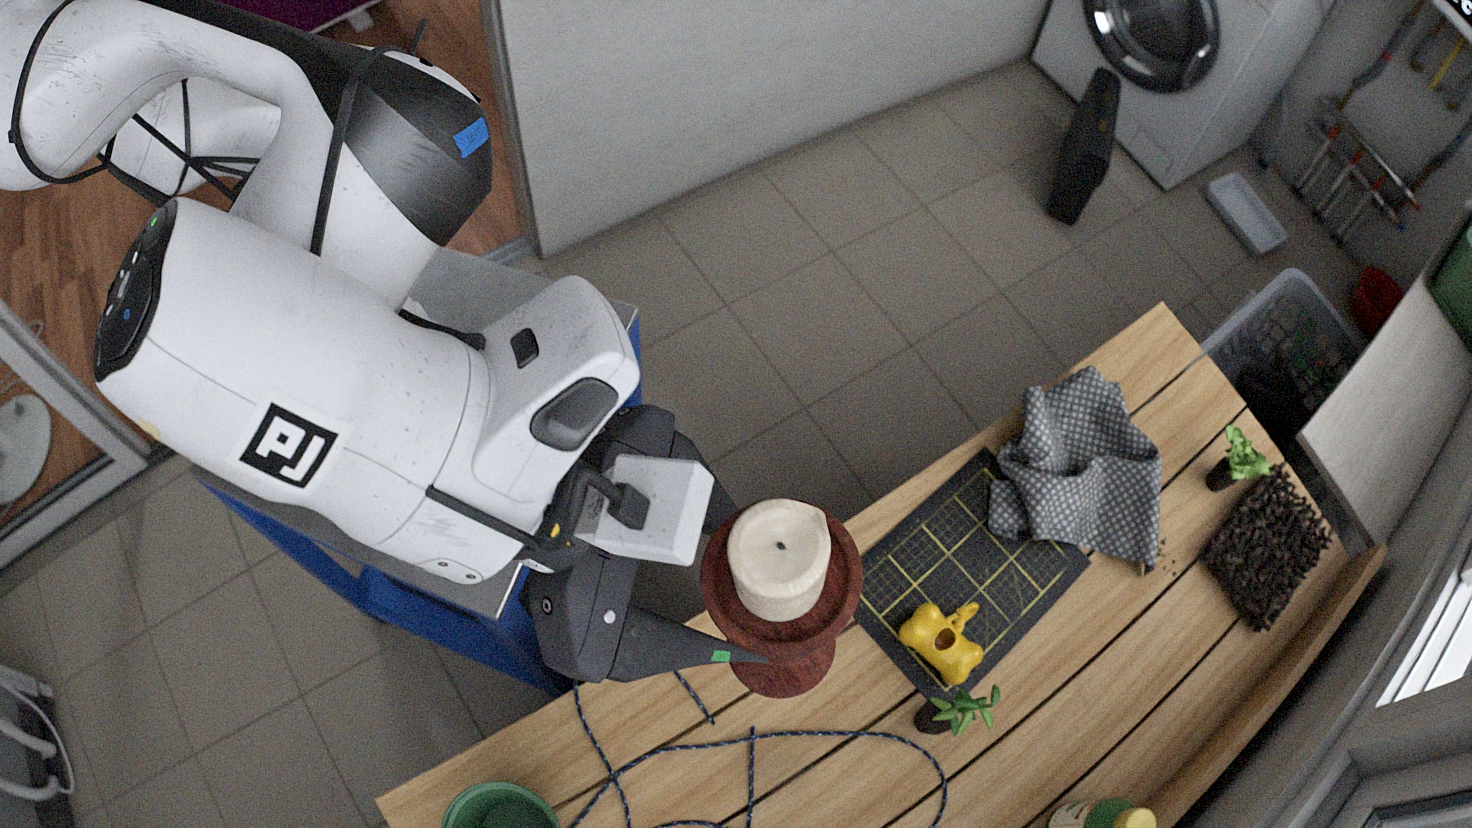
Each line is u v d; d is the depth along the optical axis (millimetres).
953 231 2054
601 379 300
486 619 880
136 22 301
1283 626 823
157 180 547
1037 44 2313
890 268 1990
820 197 2075
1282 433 1381
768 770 752
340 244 314
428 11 2368
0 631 1456
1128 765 756
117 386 228
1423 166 1740
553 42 1427
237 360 236
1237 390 1413
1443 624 609
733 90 1832
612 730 762
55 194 2035
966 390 1857
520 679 1416
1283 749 650
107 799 1335
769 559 324
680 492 311
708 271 1958
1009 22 2191
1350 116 1916
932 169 2143
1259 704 729
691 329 1889
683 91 1744
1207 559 858
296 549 1154
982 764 758
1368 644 676
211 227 238
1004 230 2068
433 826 709
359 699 1500
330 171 303
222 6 309
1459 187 1643
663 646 397
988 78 2333
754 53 1761
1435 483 865
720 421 1795
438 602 1409
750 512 330
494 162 2083
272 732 1452
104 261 1922
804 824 730
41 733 1345
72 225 1979
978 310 1953
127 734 1406
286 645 1533
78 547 1573
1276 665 788
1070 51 2210
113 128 352
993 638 812
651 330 1883
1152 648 812
